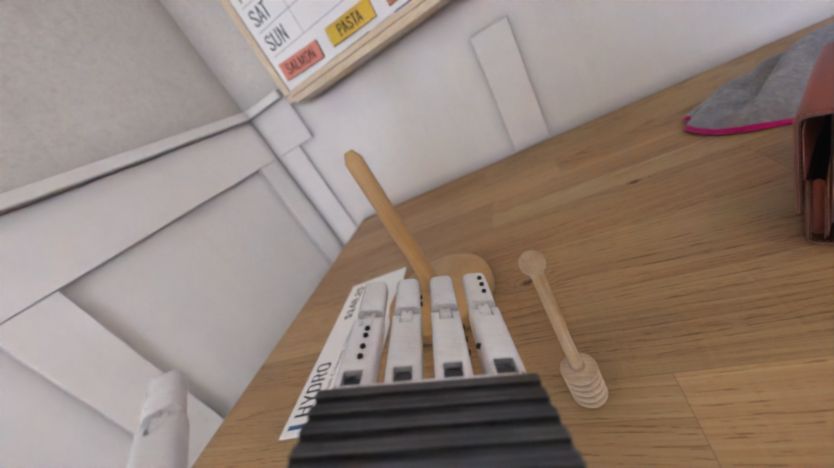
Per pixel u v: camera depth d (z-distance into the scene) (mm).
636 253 261
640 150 384
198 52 622
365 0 501
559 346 227
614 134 453
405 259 465
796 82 309
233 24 580
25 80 389
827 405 140
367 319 164
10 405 304
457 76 548
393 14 455
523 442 79
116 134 455
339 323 407
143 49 529
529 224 375
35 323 327
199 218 517
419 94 577
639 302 224
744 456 140
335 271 566
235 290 530
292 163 700
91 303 375
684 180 303
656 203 296
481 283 178
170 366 421
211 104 609
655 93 497
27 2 416
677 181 306
